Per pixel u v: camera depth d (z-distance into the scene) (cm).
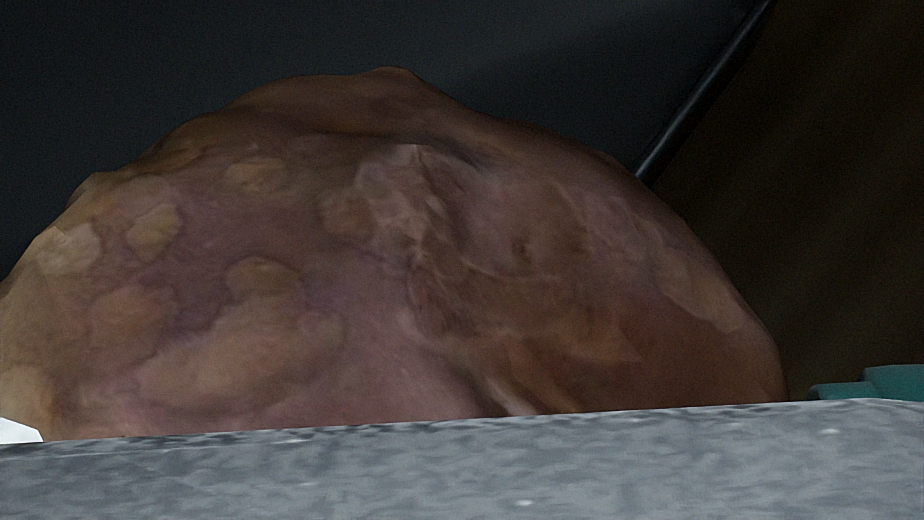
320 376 12.7
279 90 15.0
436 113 14.9
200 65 46.8
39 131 46.8
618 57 45.8
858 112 45.2
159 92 46.7
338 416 12.6
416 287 13.3
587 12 46.1
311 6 46.9
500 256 14.1
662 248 14.7
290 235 13.4
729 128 45.5
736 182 45.1
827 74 45.5
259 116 14.6
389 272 13.2
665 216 15.2
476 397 13.2
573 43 46.0
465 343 13.5
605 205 14.7
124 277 13.1
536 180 14.6
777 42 45.8
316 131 14.3
